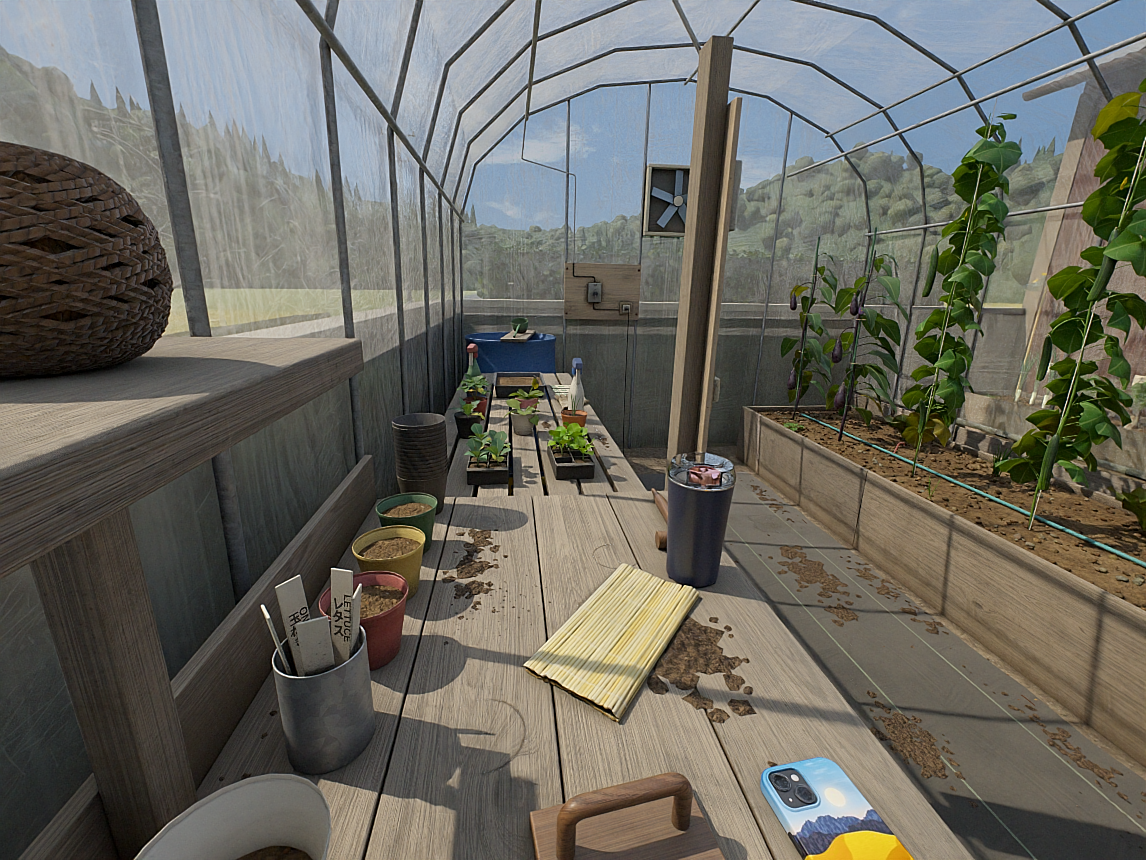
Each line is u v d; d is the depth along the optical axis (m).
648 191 3.301
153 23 0.449
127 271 0.170
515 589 0.683
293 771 0.425
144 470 0.124
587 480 1.284
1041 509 2.065
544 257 3.764
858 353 3.961
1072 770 1.320
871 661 1.682
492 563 0.745
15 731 0.427
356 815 0.391
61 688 0.469
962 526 1.848
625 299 3.514
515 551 0.780
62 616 0.281
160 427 0.130
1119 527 1.903
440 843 0.373
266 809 0.330
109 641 0.289
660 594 0.666
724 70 0.867
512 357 2.900
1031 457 1.872
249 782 0.327
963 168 2.140
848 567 2.245
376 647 0.524
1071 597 1.497
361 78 1.000
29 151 0.154
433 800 0.403
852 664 1.667
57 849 0.289
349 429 1.296
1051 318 3.829
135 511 0.561
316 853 0.323
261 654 0.518
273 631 0.388
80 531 0.106
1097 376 3.367
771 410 3.603
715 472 0.640
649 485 3.131
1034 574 1.599
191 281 0.505
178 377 0.173
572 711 0.489
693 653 0.569
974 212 2.079
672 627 0.601
